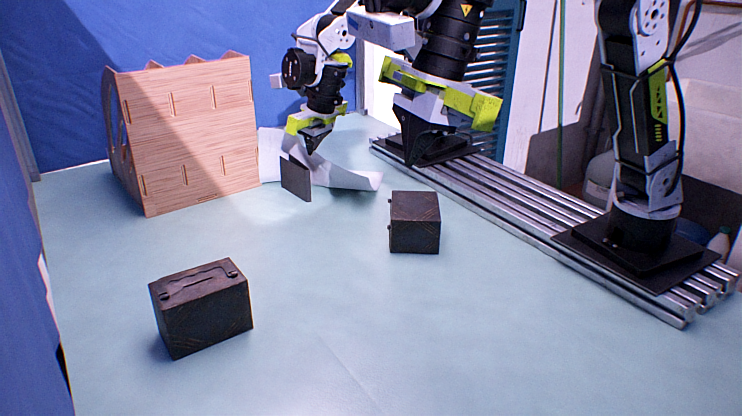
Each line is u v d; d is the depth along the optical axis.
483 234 0.966
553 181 2.978
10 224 0.611
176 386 0.640
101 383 0.644
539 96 2.608
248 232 0.969
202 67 0.970
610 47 0.657
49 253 0.904
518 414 0.605
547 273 0.856
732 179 1.751
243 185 1.119
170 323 0.651
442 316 0.759
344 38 0.931
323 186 1.146
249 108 1.060
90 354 0.688
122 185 1.146
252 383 0.645
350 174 1.028
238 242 0.938
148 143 0.962
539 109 2.648
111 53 1.188
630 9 0.594
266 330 0.731
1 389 0.312
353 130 1.470
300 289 0.815
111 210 1.044
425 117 0.525
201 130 1.015
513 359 0.683
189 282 0.688
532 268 0.868
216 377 0.653
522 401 0.622
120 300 0.789
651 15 0.608
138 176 0.973
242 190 1.123
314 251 0.912
